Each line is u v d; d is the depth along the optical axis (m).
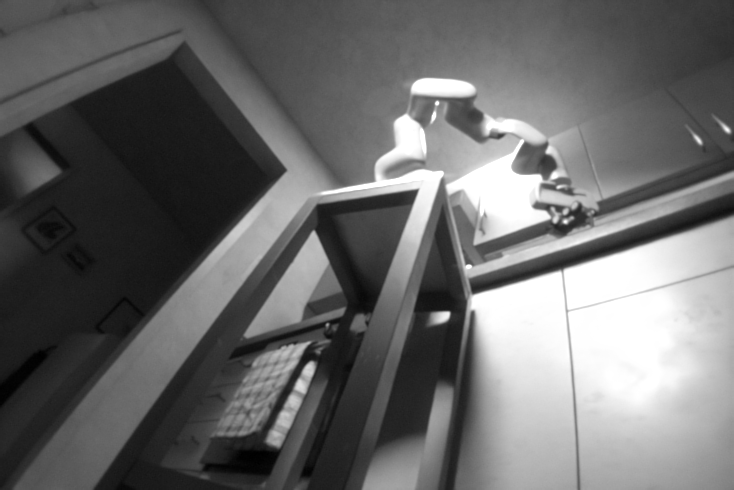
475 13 1.965
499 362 0.778
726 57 1.680
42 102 1.434
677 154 1.265
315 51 2.337
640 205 1.300
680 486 0.434
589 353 0.668
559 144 1.833
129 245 3.252
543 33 1.921
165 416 0.480
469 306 0.897
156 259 3.403
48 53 1.490
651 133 1.445
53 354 1.863
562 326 0.749
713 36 1.652
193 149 3.079
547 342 0.743
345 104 2.485
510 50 2.020
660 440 0.493
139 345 1.439
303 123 2.655
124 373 1.382
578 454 0.562
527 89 2.111
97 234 3.069
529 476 0.572
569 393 0.636
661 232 0.757
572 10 1.816
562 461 0.559
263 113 2.440
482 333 0.866
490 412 0.703
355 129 2.568
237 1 2.279
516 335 0.803
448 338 0.818
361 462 0.370
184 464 1.180
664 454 0.476
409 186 0.771
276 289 2.071
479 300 0.955
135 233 3.325
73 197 3.000
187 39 2.106
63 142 3.052
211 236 3.642
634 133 1.518
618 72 1.911
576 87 2.024
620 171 1.398
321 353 1.156
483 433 0.679
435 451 0.635
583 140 1.765
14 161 3.933
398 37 2.153
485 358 0.807
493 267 0.952
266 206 2.180
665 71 1.830
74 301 2.785
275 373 1.066
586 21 1.824
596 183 1.436
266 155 2.399
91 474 1.187
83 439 1.207
